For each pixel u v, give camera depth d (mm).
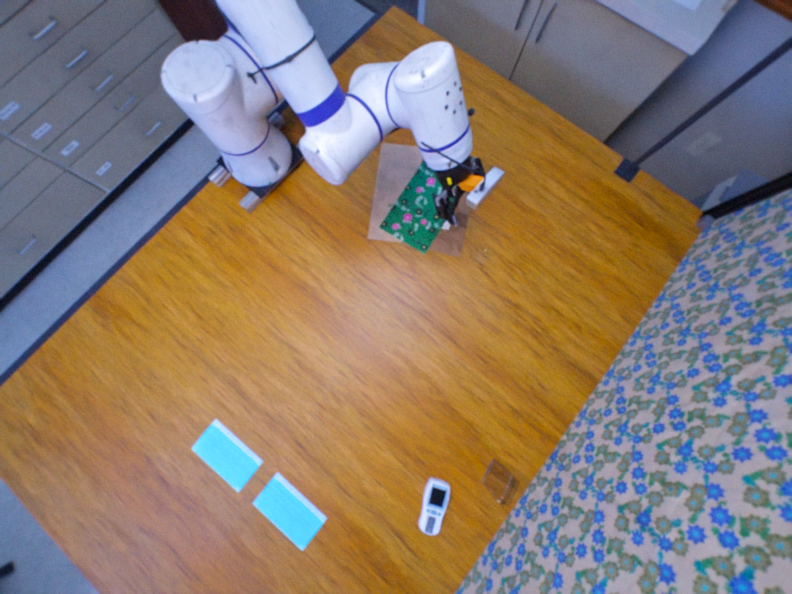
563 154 912
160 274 845
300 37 381
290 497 737
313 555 714
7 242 1334
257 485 743
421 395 782
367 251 856
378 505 734
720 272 688
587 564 489
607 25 874
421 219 870
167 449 759
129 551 716
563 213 876
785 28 909
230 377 792
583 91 1062
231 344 808
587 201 882
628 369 727
